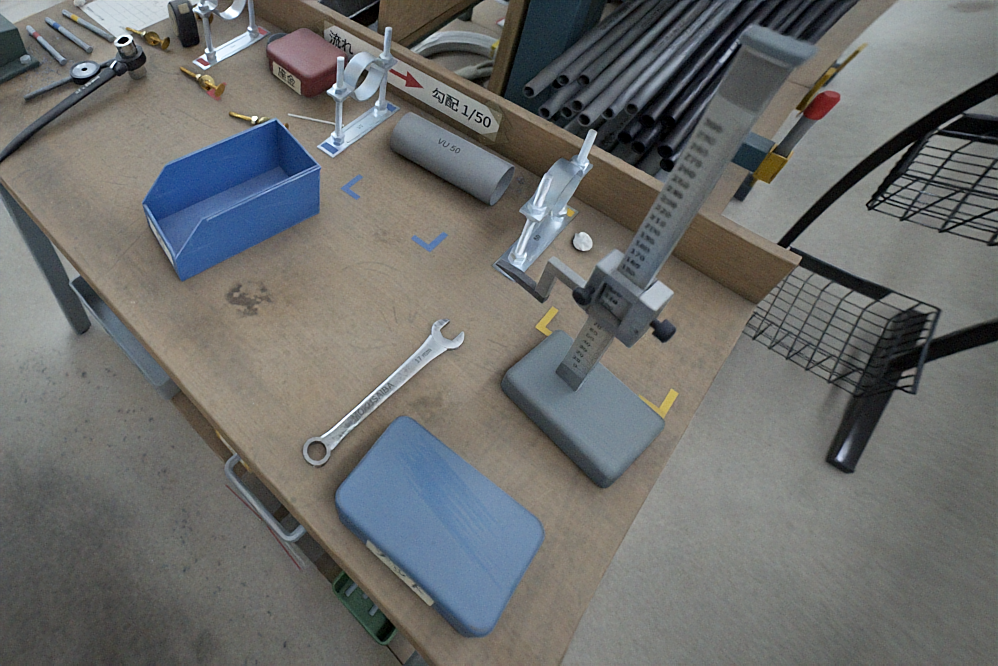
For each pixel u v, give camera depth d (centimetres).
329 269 75.3
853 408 149.5
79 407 151.3
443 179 85.4
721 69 114.3
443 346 67.4
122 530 132.0
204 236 71.2
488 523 50.8
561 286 73.2
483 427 61.9
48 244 139.6
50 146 91.2
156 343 68.8
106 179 86.4
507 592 47.4
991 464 145.2
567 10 116.9
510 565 48.6
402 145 85.0
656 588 123.7
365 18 112.0
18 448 144.3
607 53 115.8
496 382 65.1
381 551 50.7
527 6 126.1
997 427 150.3
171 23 109.8
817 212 145.3
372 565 53.6
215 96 98.7
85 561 127.8
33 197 84.3
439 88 90.2
